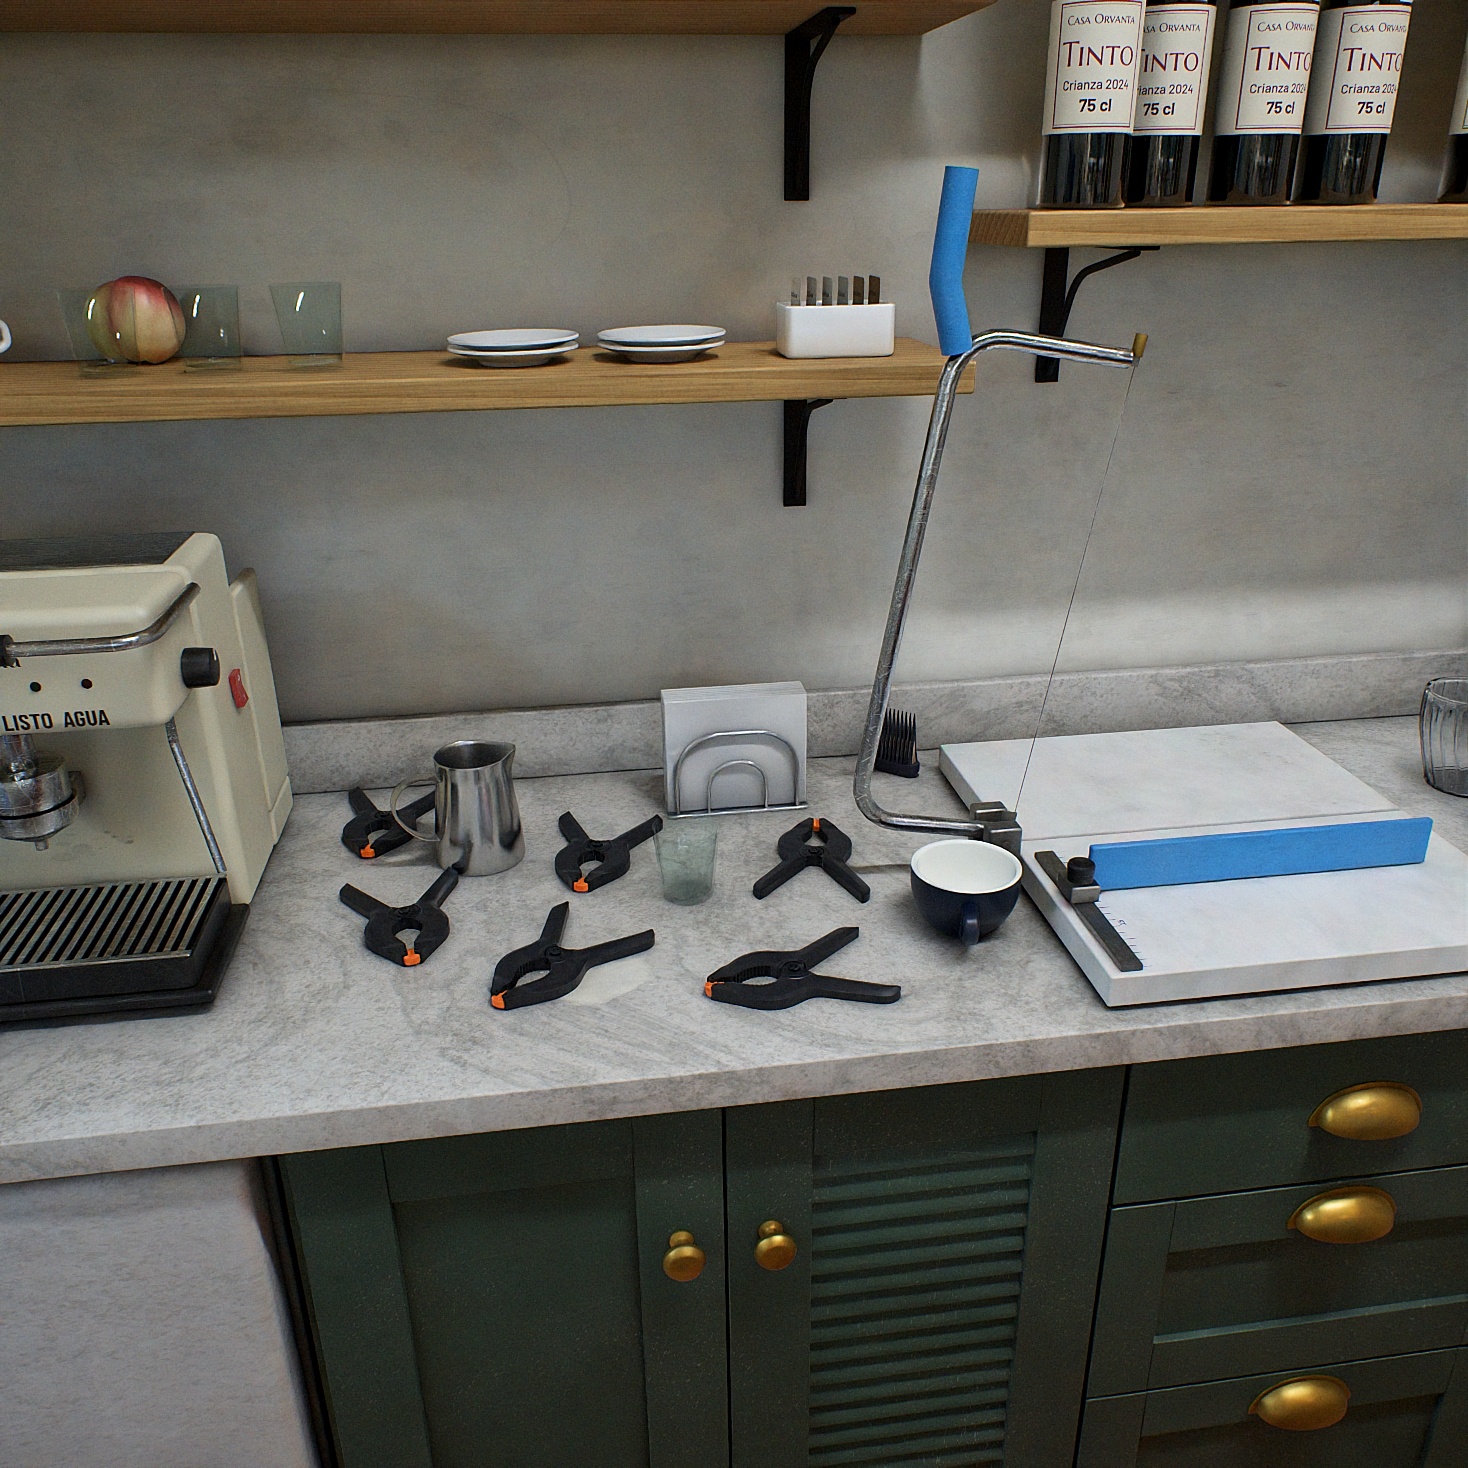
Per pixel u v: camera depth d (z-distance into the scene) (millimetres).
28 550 1045
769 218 1234
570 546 1332
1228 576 1456
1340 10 1104
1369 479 1434
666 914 1136
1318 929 1036
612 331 1160
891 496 1361
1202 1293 1143
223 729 1073
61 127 1119
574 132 1180
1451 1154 1108
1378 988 1017
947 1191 1051
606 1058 946
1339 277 1339
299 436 1250
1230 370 1361
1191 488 1407
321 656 1339
